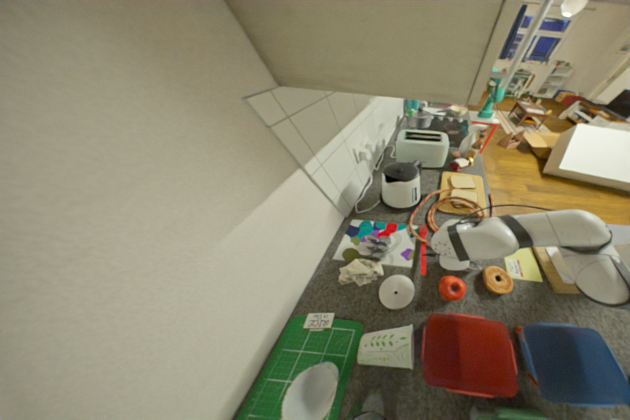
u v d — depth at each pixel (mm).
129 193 148
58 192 119
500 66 5001
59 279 124
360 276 421
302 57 229
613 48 4307
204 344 229
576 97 4935
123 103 137
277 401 309
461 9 176
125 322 158
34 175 110
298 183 352
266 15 194
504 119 3690
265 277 311
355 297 437
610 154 1885
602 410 331
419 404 320
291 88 284
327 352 359
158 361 186
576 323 432
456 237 310
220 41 190
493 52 207
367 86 255
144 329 171
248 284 279
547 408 328
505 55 4726
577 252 284
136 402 175
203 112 186
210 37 181
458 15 180
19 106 103
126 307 157
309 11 188
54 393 130
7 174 103
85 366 142
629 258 369
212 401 254
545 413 323
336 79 250
